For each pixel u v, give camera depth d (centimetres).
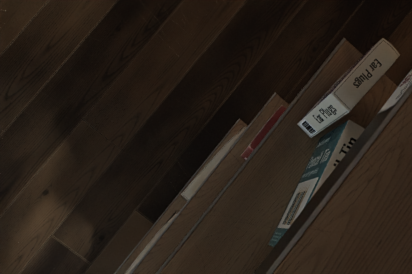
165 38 125.7
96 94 122.9
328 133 48.9
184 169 127.1
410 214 24.5
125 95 124.2
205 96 127.7
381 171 24.2
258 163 51.5
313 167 47.6
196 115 127.4
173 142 126.5
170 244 80.5
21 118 119.9
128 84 124.2
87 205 123.0
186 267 50.3
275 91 131.0
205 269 50.7
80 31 122.0
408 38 137.4
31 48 120.1
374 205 24.2
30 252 120.8
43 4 120.4
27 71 120.0
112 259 124.3
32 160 120.5
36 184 120.8
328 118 44.0
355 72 39.6
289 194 52.1
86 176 122.8
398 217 24.4
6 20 118.9
